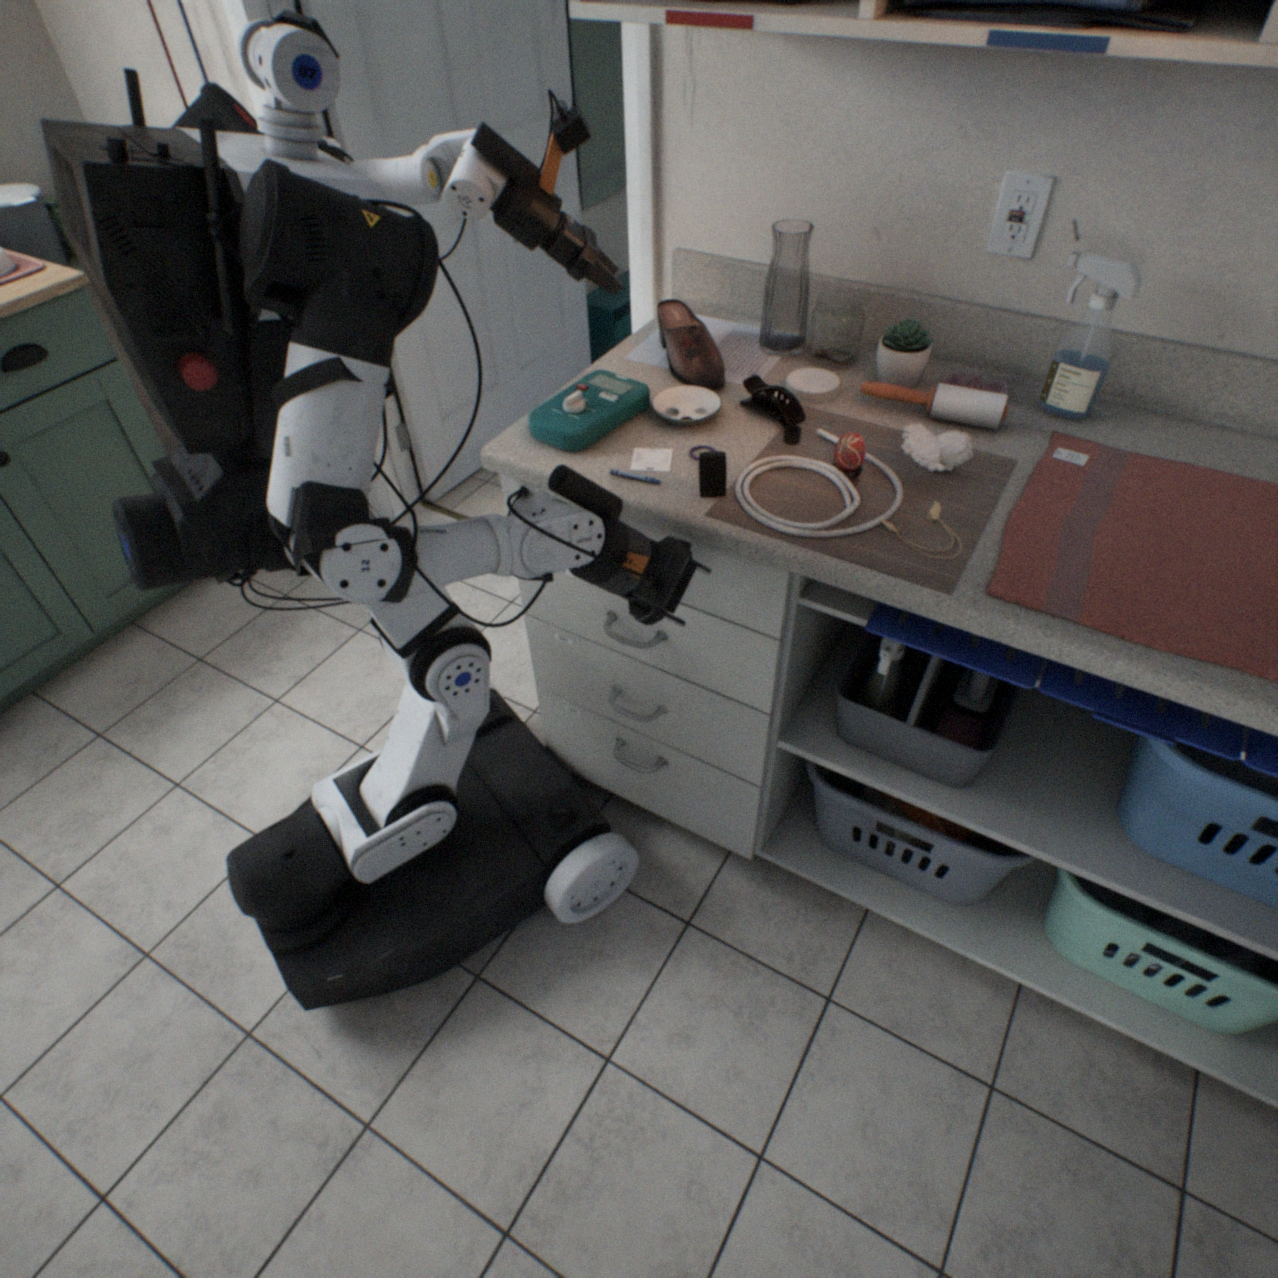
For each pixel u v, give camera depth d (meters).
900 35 0.924
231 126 0.953
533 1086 1.462
